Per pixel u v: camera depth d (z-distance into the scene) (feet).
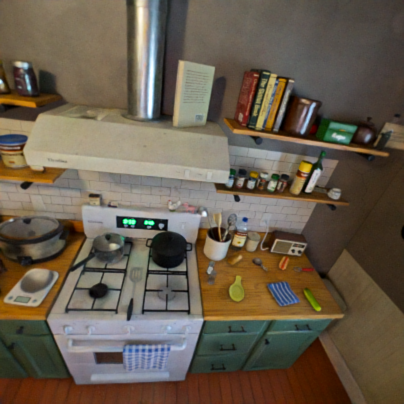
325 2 3.102
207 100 3.305
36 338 3.662
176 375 4.965
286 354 5.074
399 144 4.447
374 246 5.327
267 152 4.347
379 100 3.969
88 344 3.801
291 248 5.191
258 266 4.866
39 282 3.617
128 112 3.233
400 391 4.406
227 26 3.168
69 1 2.844
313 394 5.465
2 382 4.682
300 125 3.452
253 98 3.250
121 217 4.608
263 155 4.375
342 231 5.818
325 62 3.545
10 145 3.288
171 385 5.187
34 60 3.167
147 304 3.823
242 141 4.181
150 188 4.554
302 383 5.643
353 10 3.179
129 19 2.607
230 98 3.732
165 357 3.866
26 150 2.469
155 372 4.745
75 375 4.503
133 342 3.897
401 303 4.605
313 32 3.299
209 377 5.450
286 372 5.810
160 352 3.747
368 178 4.931
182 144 2.908
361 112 4.066
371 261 5.372
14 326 3.412
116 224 4.683
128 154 2.692
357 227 5.789
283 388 5.485
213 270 4.185
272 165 4.519
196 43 3.251
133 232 4.839
